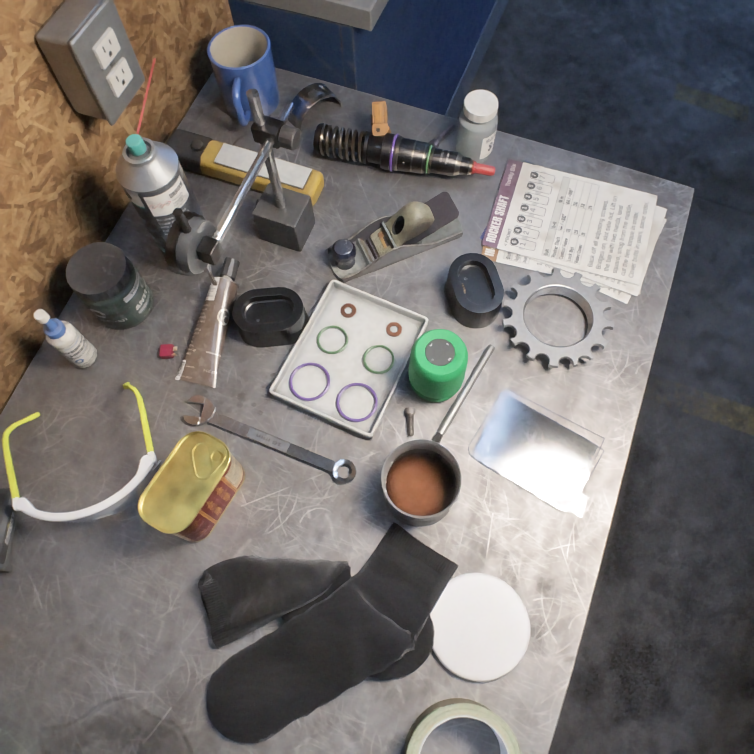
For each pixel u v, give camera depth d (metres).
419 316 0.781
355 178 0.875
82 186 0.773
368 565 0.680
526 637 0.654
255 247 0.837
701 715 1.424
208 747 0.628
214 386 0.766
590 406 0.753
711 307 1.801
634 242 0.828
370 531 0.703
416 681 0.649
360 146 0.847
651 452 1.652
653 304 0.801
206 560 0.694
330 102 0.923
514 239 0.832
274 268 0.825
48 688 0.646
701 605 1.515
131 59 0.693
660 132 2.028
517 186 0.862
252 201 0.863
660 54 2.154
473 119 0.810
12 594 0.681
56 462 0.735
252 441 0.742
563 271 0.816
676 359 1.745
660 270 0.818
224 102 0.898
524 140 0.895
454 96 1.898
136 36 0.767
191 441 0.659
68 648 0.662
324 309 0.800
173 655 0.660
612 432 0.741
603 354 0.777
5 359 0.742
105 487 0.724
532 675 0.650
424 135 0.900
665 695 1.444
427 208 0.797
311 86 0.887
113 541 0.702
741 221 1.905
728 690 1.442
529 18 2.215
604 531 0.701
